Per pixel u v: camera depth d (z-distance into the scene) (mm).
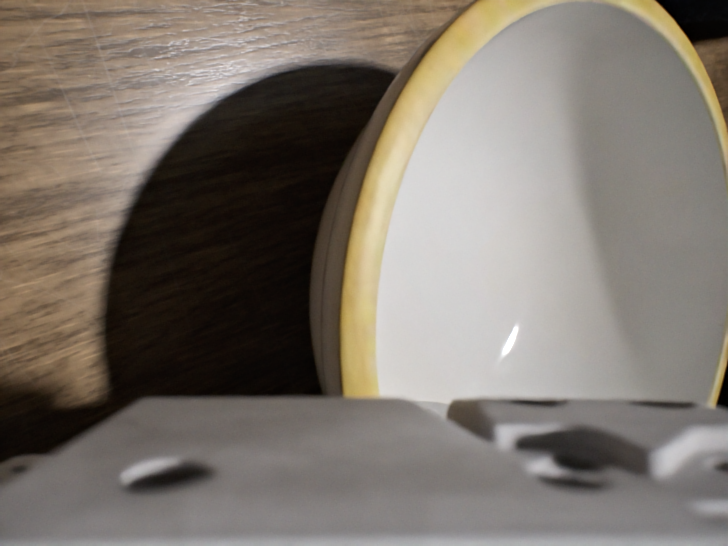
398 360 163
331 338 87
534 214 187
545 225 189
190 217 136
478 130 163
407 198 159
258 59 143
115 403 130
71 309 123
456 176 169
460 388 177
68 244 121
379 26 164
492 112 159
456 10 181
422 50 93
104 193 125
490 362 185
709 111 147
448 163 165
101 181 124
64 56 118
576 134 169
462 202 173
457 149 164
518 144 172
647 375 176
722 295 165
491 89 149
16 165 115
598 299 189
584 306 190
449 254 172
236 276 145
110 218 126
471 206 176
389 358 160
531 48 135
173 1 130
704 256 168
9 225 115
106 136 124
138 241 130
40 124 117
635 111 157
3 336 116
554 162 177
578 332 190
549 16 116
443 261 171
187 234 136
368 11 162
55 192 119
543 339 191
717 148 153
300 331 157
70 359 124
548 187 183
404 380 163
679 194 167
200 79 135
